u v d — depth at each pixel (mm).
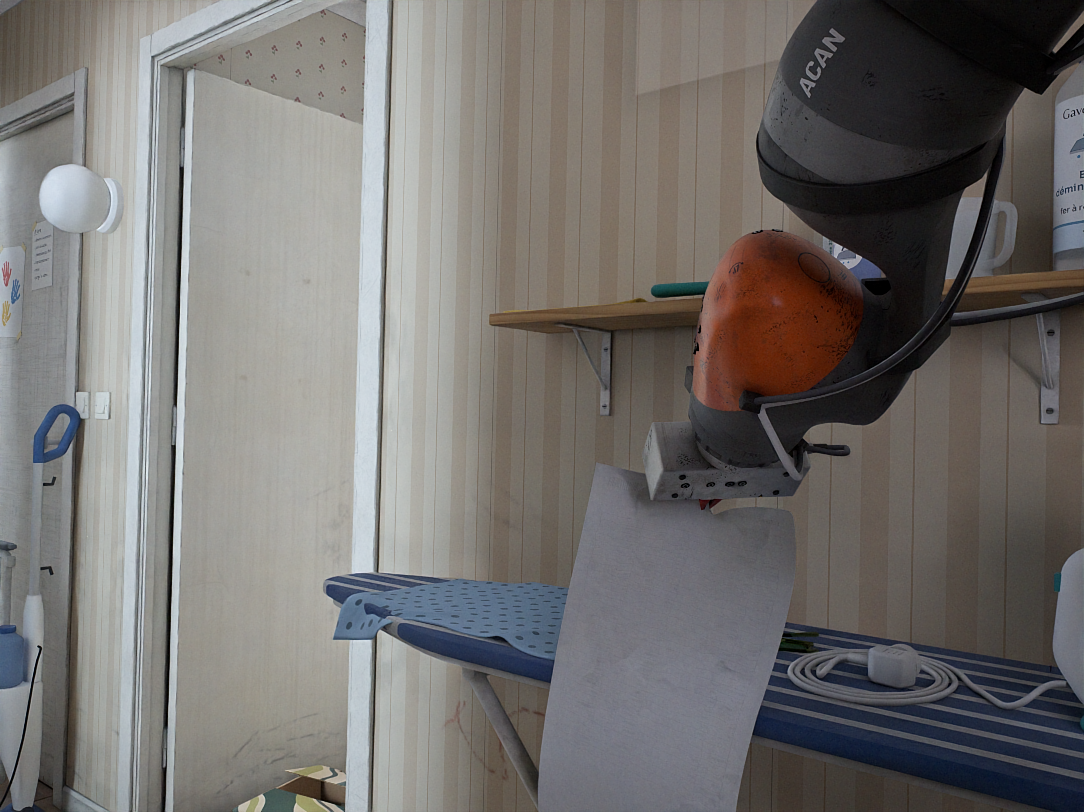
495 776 1541
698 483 815
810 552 1203
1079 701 856
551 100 1502
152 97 2330
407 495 1696
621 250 1406
